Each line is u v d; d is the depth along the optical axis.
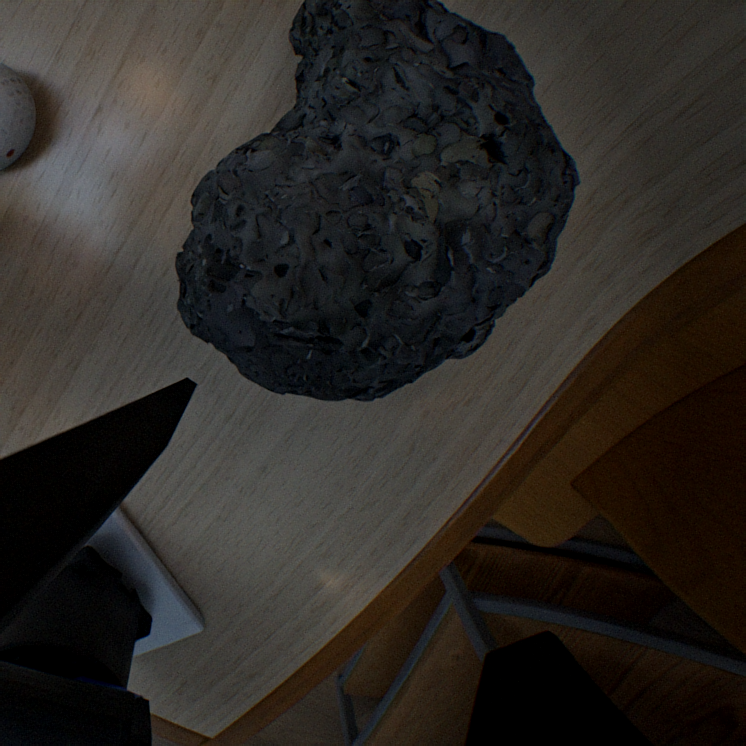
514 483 0.224
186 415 0.249
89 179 0.225
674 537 0.408
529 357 0.206
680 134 0.170
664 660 0.741
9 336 0.254
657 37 0.164
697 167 0.172
